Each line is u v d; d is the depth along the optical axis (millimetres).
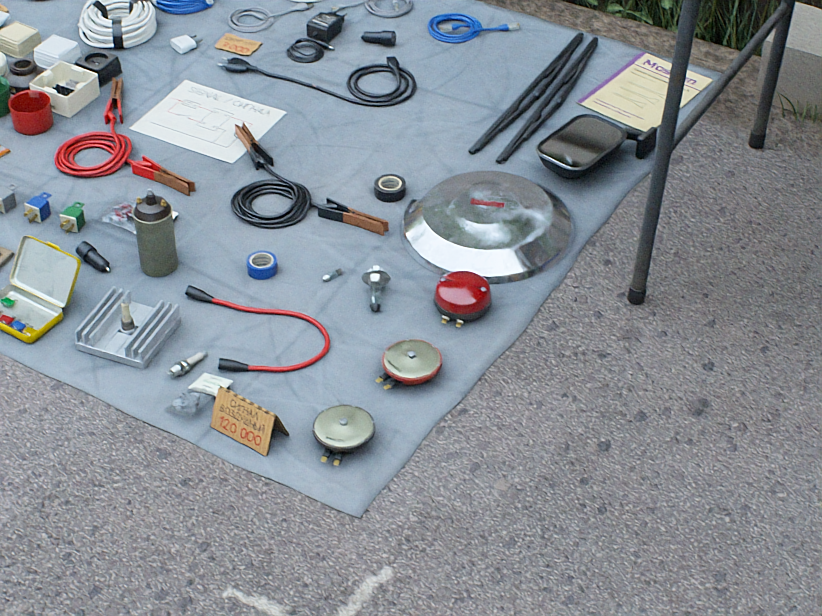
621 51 3120
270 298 2623
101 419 2436
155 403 2456
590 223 2752
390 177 2813
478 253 2646
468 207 2708
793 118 2966
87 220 2768
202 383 2478
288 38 3160
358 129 2947
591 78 3057
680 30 2287
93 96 3015
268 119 2969
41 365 2516
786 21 2732
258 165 2873
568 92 3017
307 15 3218
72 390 2480
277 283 2649
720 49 3130
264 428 2366
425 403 2452
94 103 3011
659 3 3492
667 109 2370
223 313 2599
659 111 2975
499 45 3138
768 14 3319
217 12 3229
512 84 3044
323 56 3116
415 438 2401
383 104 2992
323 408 2447
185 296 2628
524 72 3073
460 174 2789
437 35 3150
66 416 2441
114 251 2710
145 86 3050
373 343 2547
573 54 3113
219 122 2964
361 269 2672
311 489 2331
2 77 2992
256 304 2614
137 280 2657
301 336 2559
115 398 2465
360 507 2306
